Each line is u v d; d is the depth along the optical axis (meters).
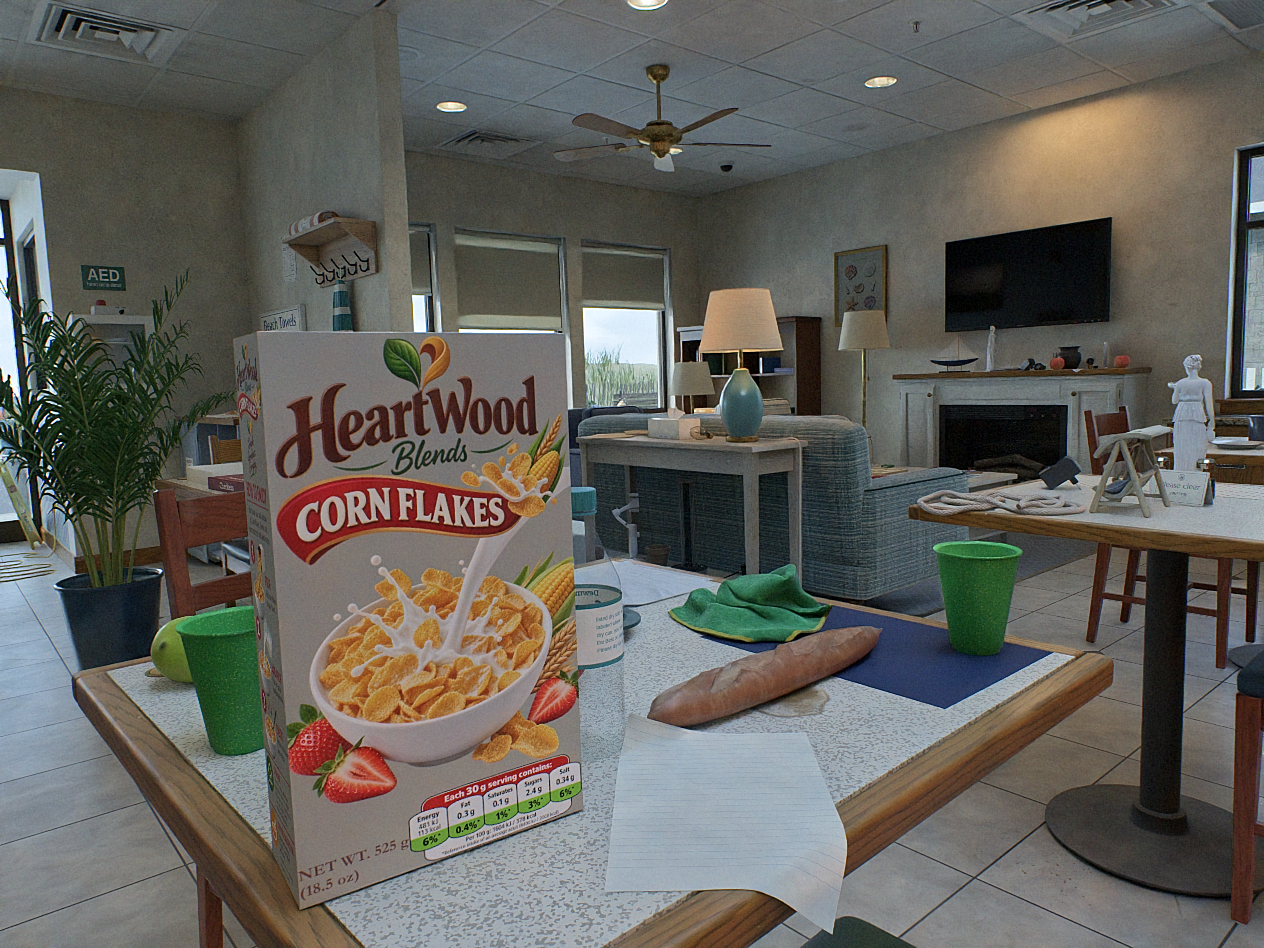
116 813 2.129
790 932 1.595
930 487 3.608
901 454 6.243
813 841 0.525
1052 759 2.267
